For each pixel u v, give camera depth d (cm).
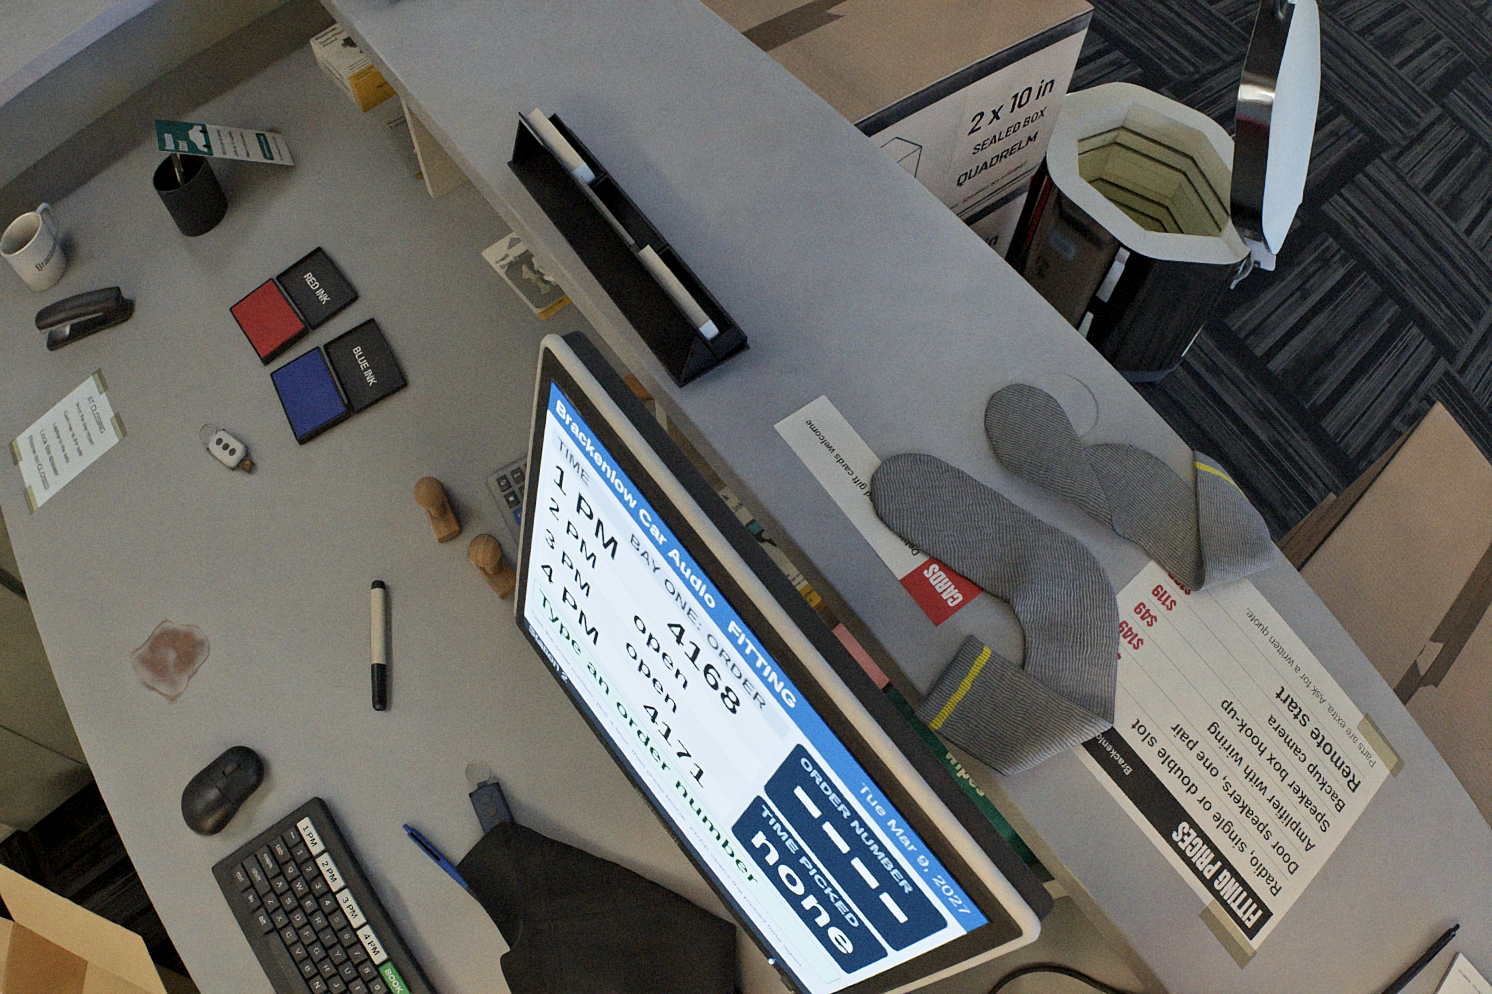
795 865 55.4
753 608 46.8
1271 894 64.3
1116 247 173.5
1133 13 292.5
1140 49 283.8
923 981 50.0
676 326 83.3
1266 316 239.2
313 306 118.2
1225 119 271.9
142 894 172.9
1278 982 61.4
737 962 88.3
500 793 93.5
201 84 138.2
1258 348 234.6
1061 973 87.2
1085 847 66.3
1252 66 133.3
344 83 132.1
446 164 122.2
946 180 137.2
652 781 67.8
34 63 104.8
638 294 84.6
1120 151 201.7
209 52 141.8
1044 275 195.4
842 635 101.1
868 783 45.0
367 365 114.5
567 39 99.7
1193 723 70.1
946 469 78.3
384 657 98.9
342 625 101.3
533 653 100.7
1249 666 72.0
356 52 131.2
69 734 159.5
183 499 107.0
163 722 95.8
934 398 81.4
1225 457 220.7
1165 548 75.7
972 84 120.6
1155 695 71.1
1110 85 190.3
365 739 96.3
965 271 87.0
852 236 88.3
